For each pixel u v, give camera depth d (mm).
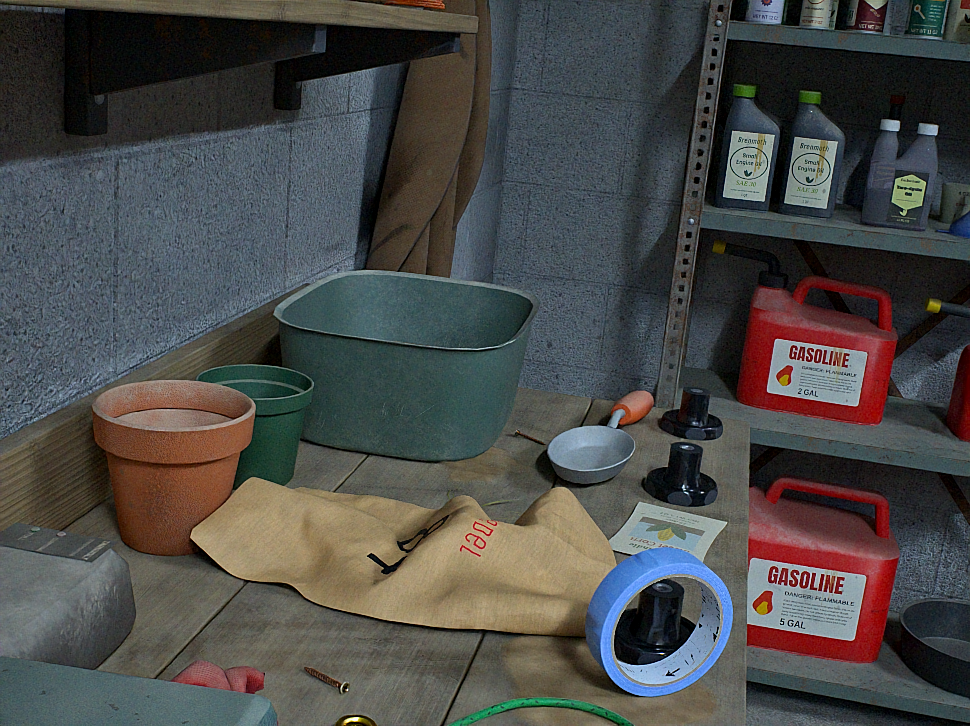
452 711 745
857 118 2506
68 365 989
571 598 895
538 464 1184
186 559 912
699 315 2678
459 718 738
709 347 2691
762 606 2468
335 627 833
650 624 819
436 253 1784
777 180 2571
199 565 905
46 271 937
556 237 2705
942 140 2480
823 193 2228
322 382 1142
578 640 840
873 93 2487
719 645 782
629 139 2617
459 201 1825
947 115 2466
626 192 2646
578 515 979
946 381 2597
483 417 1157
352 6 914
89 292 1005
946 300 2556
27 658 669
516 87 2642
